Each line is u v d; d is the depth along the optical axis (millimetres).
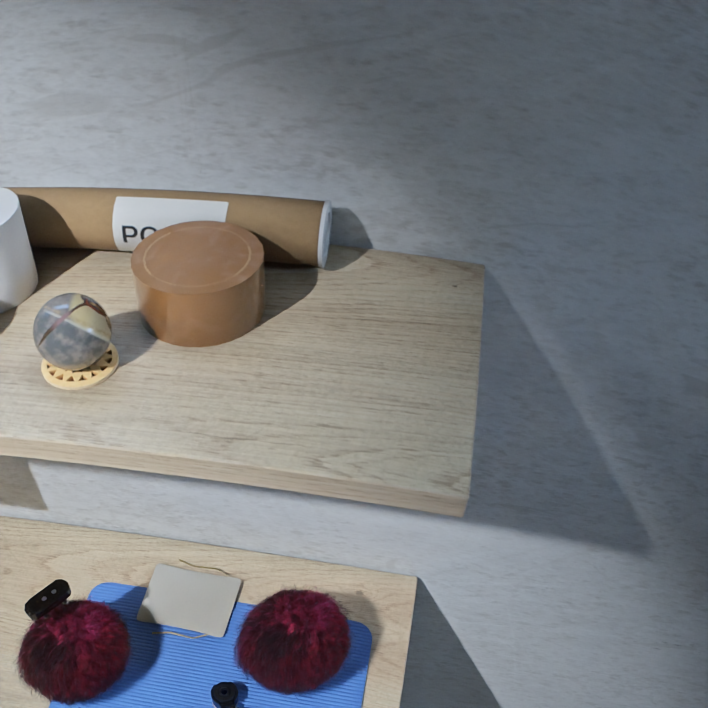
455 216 597
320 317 597
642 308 624
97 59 528
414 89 509
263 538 1040
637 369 682
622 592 970
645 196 534
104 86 550
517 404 756
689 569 901
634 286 608
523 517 896
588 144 511
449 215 597
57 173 630
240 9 476
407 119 532
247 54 509
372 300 605
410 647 1198
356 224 625
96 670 897
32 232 625
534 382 727
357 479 522
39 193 613
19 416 561
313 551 1042
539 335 679
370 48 487
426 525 948
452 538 958
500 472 843
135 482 993
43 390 572
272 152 581
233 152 587
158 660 988
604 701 1210
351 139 557
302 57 504
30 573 1059
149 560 1060
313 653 894
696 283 587
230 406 556
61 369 573
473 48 468
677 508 821
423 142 546
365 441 536
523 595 1024
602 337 662
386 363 571
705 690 1118
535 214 576
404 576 1033
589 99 478
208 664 983
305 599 910
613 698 1197
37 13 495
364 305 602
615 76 455
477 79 489
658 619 1000
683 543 866
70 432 551
